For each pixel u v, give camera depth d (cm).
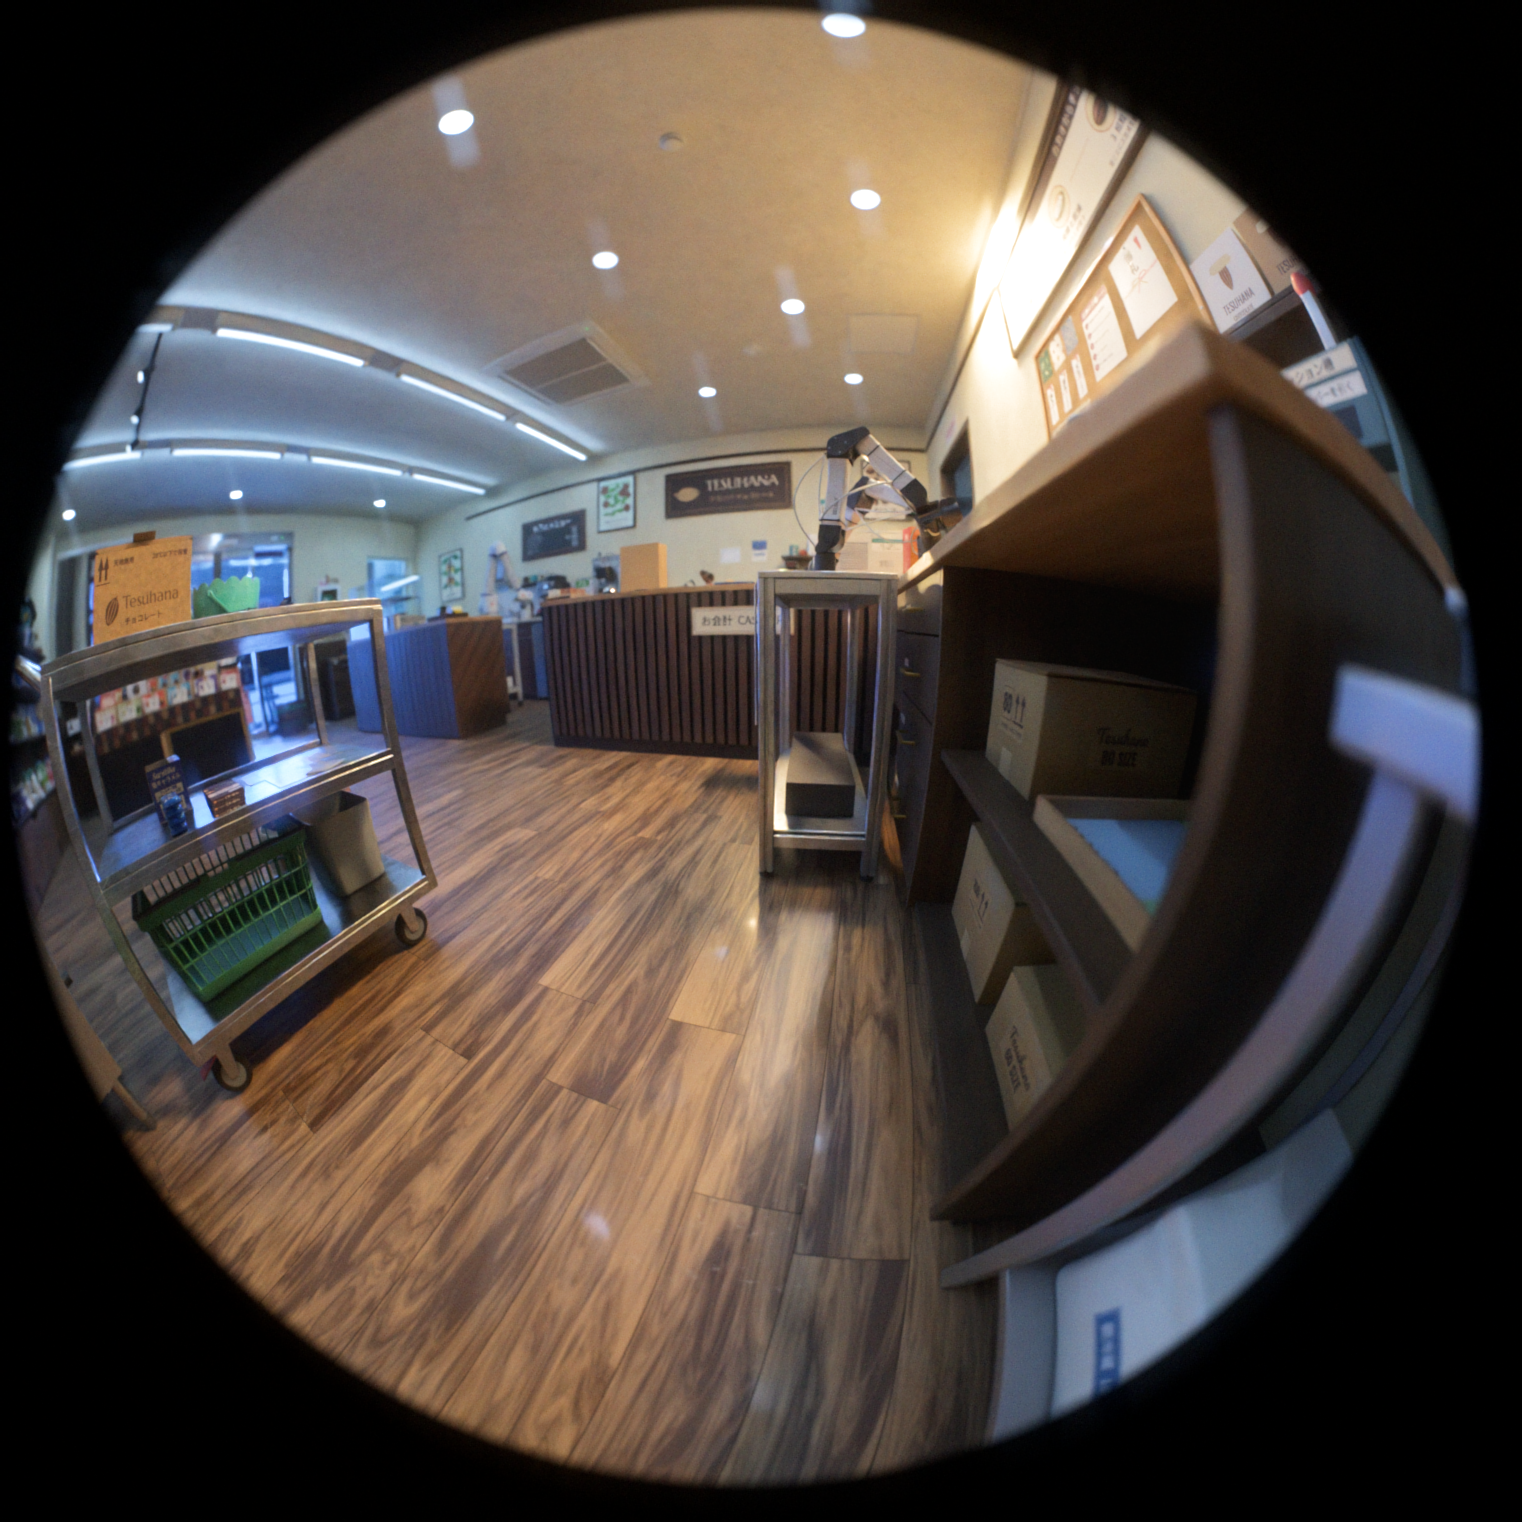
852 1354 12.6
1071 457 19.1
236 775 55.0
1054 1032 36.5
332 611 53.5
